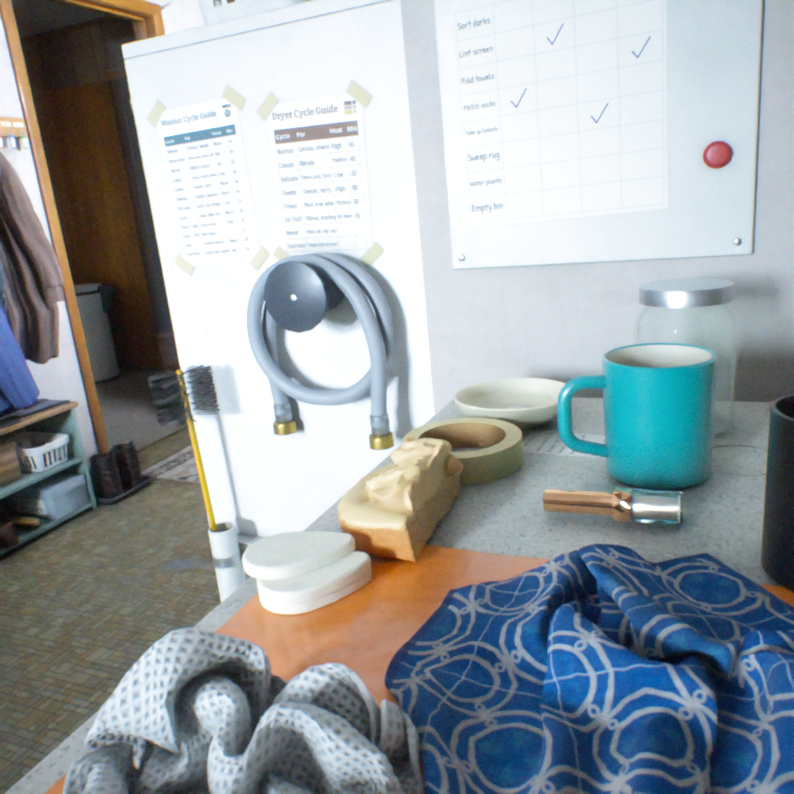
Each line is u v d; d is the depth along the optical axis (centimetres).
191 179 100.2
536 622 35.2
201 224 101.7
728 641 31.6
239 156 96.1
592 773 27.7
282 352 102.6
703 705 29.3
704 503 50.2
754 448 59.0
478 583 41.0
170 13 356.5
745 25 65.7
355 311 89.5
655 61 69.4
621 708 29.9
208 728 28.6
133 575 228.0
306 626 39.8
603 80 71.7
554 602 37.3
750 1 65.1
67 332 304.3
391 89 85.4
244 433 109.8
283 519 111.7
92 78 493.3
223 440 111.9
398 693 32.6
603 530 47.7
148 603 210.4
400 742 28.3
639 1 68.5
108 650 189.0
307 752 27.5
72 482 274.0
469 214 81.1
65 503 271.7
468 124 78.2
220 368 108.0
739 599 38.2
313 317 89.1
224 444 112.1
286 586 41.0
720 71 67.6
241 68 92.3
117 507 284.3
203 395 110.9
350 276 89.5
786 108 67.0
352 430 101.7
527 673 33.8
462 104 77.9
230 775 24.9
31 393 248.3
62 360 302.3
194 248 103.4
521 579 40.6
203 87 95.3
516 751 29.2
